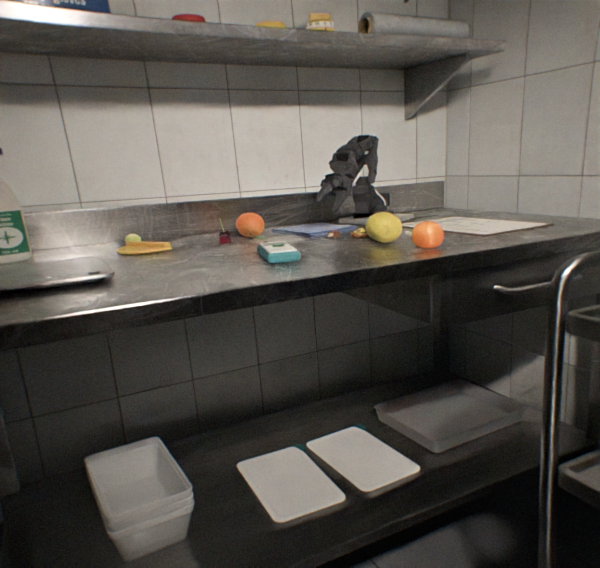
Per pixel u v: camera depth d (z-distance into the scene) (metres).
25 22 0.984
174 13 1.365
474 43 1.415
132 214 1.394
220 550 1.123
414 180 1.809
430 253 1.036
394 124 1.725
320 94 1.588
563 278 0.803
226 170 1.510
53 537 1.199
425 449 1.453
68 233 1.337
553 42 1.440
